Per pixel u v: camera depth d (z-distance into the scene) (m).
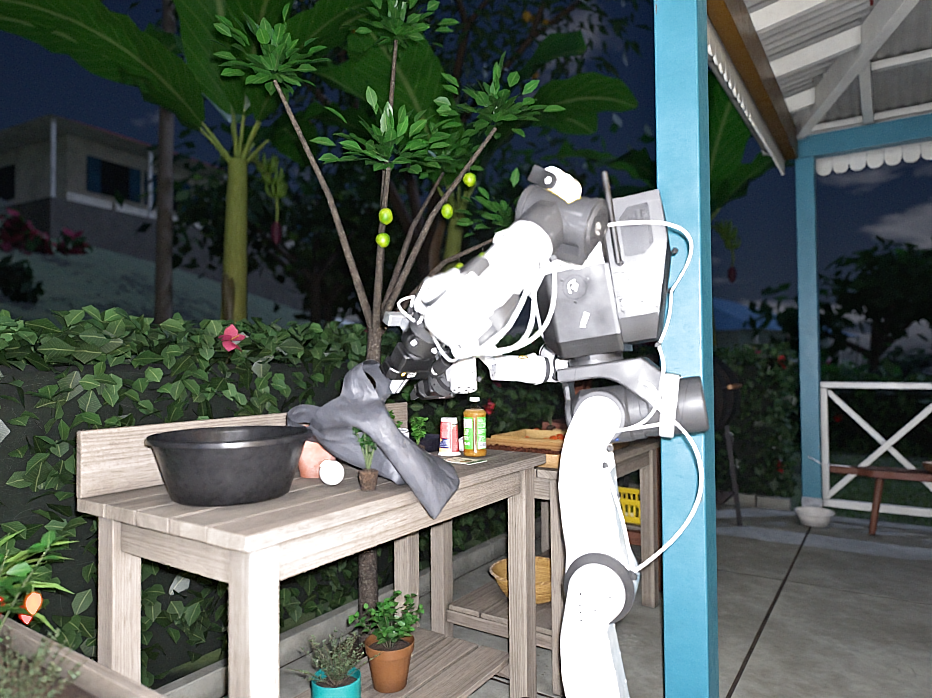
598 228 1.137
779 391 5.076
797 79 4.015
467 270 1.008
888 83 4.083
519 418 4.255
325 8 4.469
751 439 4.941
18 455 1.758
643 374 1.270
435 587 2.366
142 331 2.270
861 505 4.216
